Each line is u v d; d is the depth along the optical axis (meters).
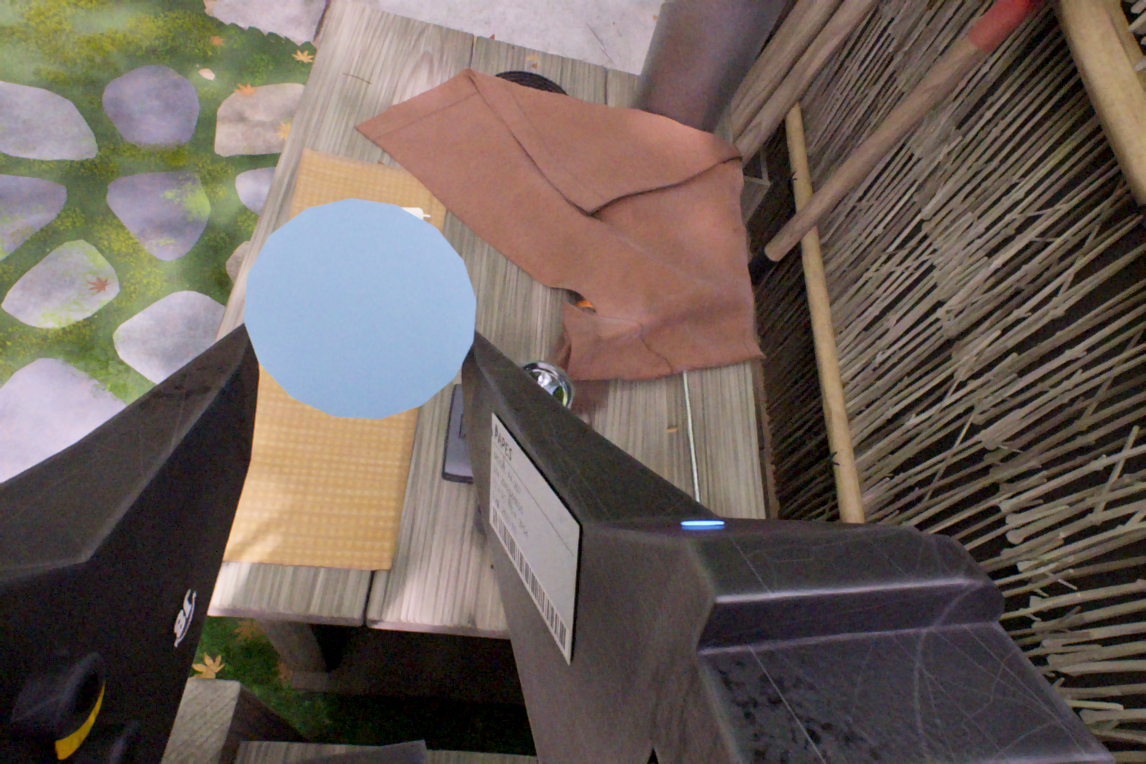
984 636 0.063
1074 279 0.793
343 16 0.710
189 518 0.088
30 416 1.198
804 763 0.051
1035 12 0.919
